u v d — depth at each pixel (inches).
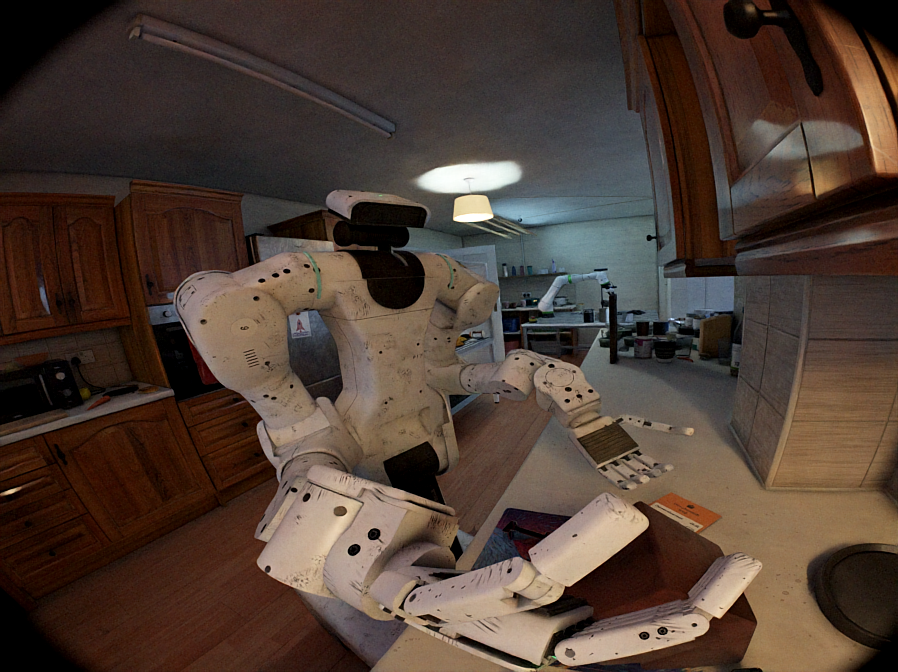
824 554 11.17
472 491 69.79
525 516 18.62
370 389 20.84
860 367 13.87
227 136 54.27
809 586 9.69
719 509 16.65
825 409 15.18
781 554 12.11
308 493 8.37
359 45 34.42
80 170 49.37
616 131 68.09
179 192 54.80
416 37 34.03
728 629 6.70
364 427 20.67
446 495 68.89
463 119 61.23
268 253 72.40
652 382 41.69
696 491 18.78
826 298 13.96
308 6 24.84
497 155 83.02
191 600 37.53
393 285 19.48
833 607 7.66
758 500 16.63
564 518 18.05
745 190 9.94
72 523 37.46
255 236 69.41
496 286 26.55
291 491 10.13
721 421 28.12
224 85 37.61
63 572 34.22
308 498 8.22
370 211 17.15
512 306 201.05
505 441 93.14
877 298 12.71
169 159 57.67
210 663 26.52
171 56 27.38
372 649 22.93
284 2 23.27
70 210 44.29
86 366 57.37
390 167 86.06
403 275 20.02
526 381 23.12
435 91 49.45
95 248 49.91
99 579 37.49
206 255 62.21
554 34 34.12
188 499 57.28
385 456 22.50
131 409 50.00
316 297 16.77
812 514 14.19
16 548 27.92
